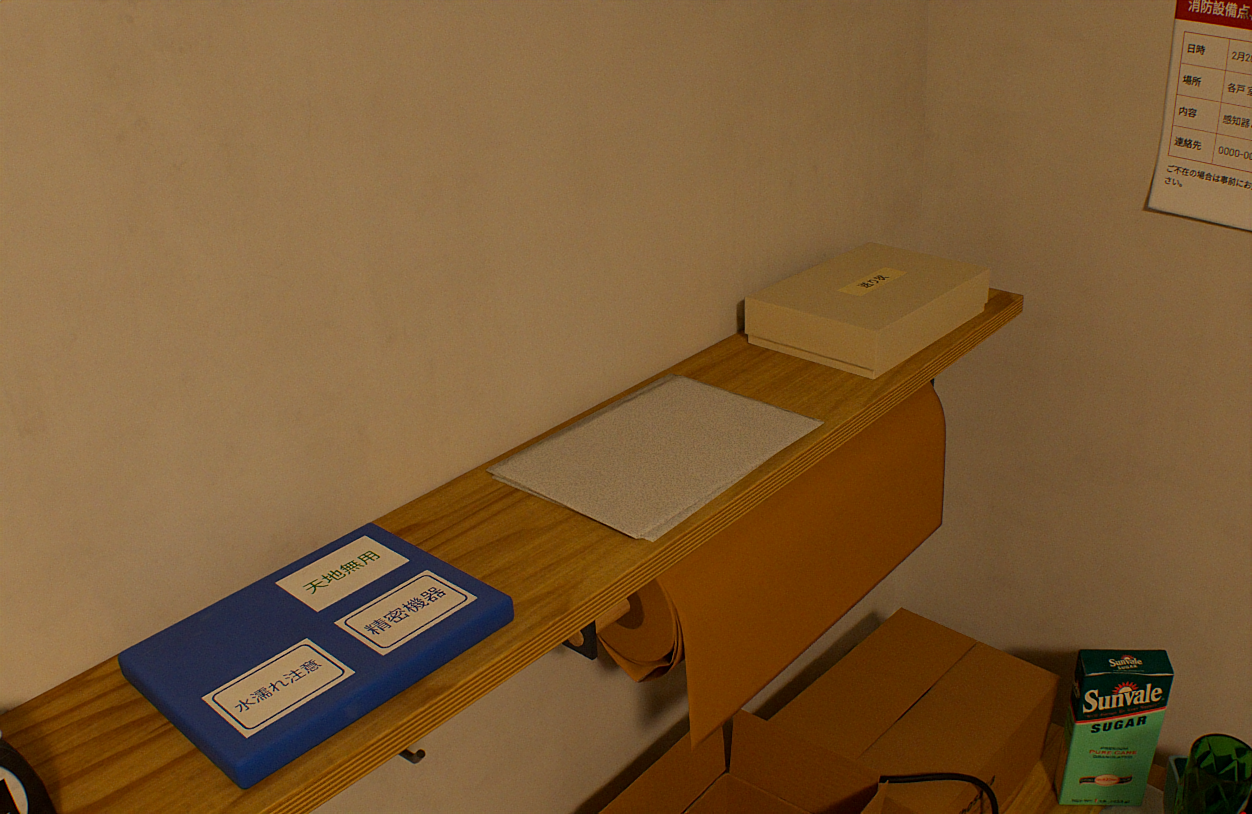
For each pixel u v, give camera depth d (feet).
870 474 2.992
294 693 1.697
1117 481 3.689
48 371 1.682
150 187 1.737
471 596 1.925
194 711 1.664
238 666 1.767
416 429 2.331
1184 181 3.162
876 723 3.442
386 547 2.083
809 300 2.961
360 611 1.896
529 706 2.875
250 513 2.061
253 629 1.861
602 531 2.210
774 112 3.019
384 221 2.126
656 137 2.670
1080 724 3.338
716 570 2.538
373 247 2.122
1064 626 4.041
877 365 2.782
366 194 2.076
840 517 2.896
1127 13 3.100
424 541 2.208
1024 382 3.815
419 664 1.788
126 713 1.744
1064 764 3.447
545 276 2.507
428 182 2.182
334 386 2.139
